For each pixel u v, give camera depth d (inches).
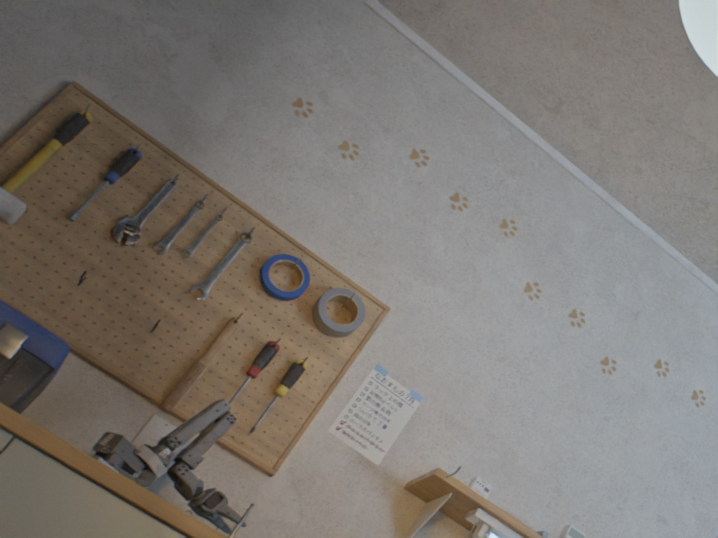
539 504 108.82
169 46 99.84
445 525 102.30
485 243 113.91
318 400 97.65
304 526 94.60
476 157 116.36
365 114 109.89
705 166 115.25
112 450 73.42
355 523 97.32
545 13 106.39
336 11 111.34
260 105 103.46
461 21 111.80
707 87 106.02
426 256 109.34
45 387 77.84
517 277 115.05
